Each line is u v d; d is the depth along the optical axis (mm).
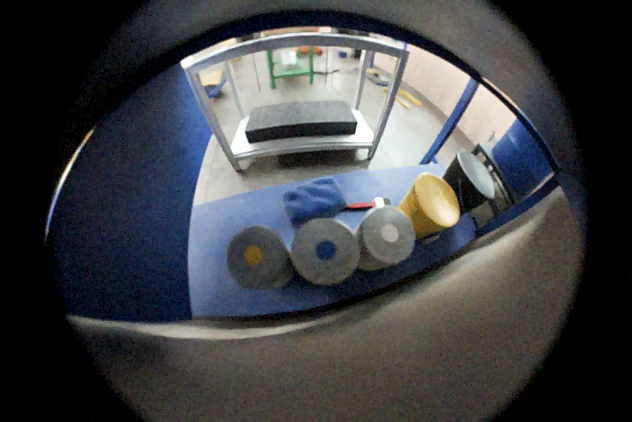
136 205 142
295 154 1011
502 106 618
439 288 339
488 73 130
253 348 256
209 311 437
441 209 414
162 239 199
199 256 531
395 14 93
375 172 725
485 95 782
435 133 1255
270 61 1225
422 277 620
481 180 398
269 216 617
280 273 345
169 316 152
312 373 145
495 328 62
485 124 992
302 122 788
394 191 679
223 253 544
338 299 486
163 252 194
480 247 507
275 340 312
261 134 809
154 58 92
